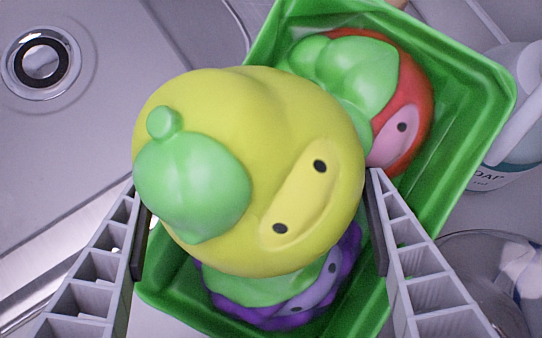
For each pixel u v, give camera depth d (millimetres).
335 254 186
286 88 142
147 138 129
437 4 421
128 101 673
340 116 146
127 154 658
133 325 373
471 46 413
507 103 182
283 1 179
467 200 388
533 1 365
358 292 206
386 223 148
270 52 183
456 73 192
